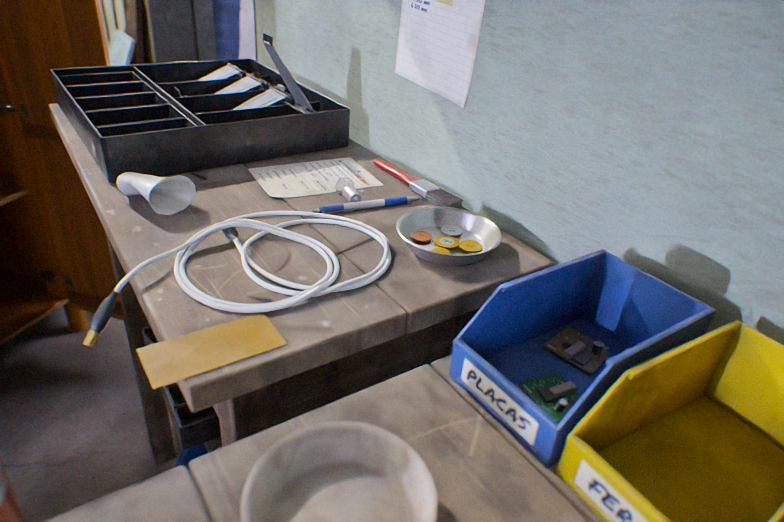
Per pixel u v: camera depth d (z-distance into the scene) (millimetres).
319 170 748
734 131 416
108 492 1221
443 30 652
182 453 1209
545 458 373
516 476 368
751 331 403
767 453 398
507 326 460
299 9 932
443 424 402
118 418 1401
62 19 1149
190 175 704
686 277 474
